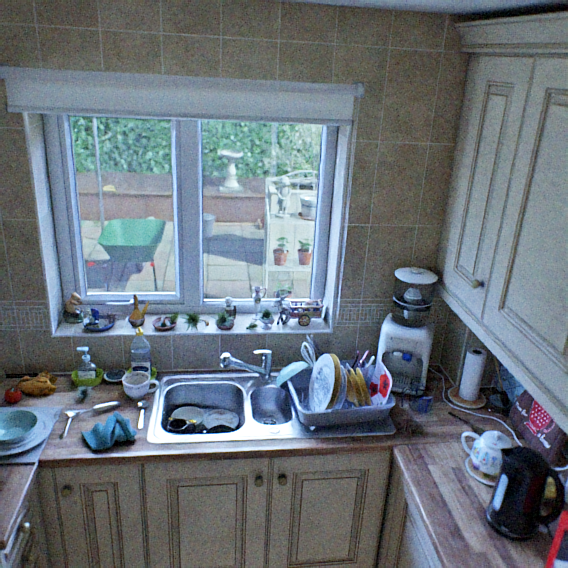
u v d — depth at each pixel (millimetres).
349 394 2311
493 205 1941
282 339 2608
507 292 1868
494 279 1935
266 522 2297
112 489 2137
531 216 1711
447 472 2053
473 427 2307
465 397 2480
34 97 2042
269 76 2149
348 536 2390
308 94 2167
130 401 2350
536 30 1658
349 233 2446
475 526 1821
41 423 2146
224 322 2572
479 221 2045
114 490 2136
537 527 1784
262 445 2135
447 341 2690
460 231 2202
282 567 2408
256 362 2638
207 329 2572
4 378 2434
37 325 2417
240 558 2368
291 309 2624
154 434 2161
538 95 1672
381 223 2448
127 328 2537
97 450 2057
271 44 2105
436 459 2116
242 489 2223
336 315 2597
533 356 1700
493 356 2434
